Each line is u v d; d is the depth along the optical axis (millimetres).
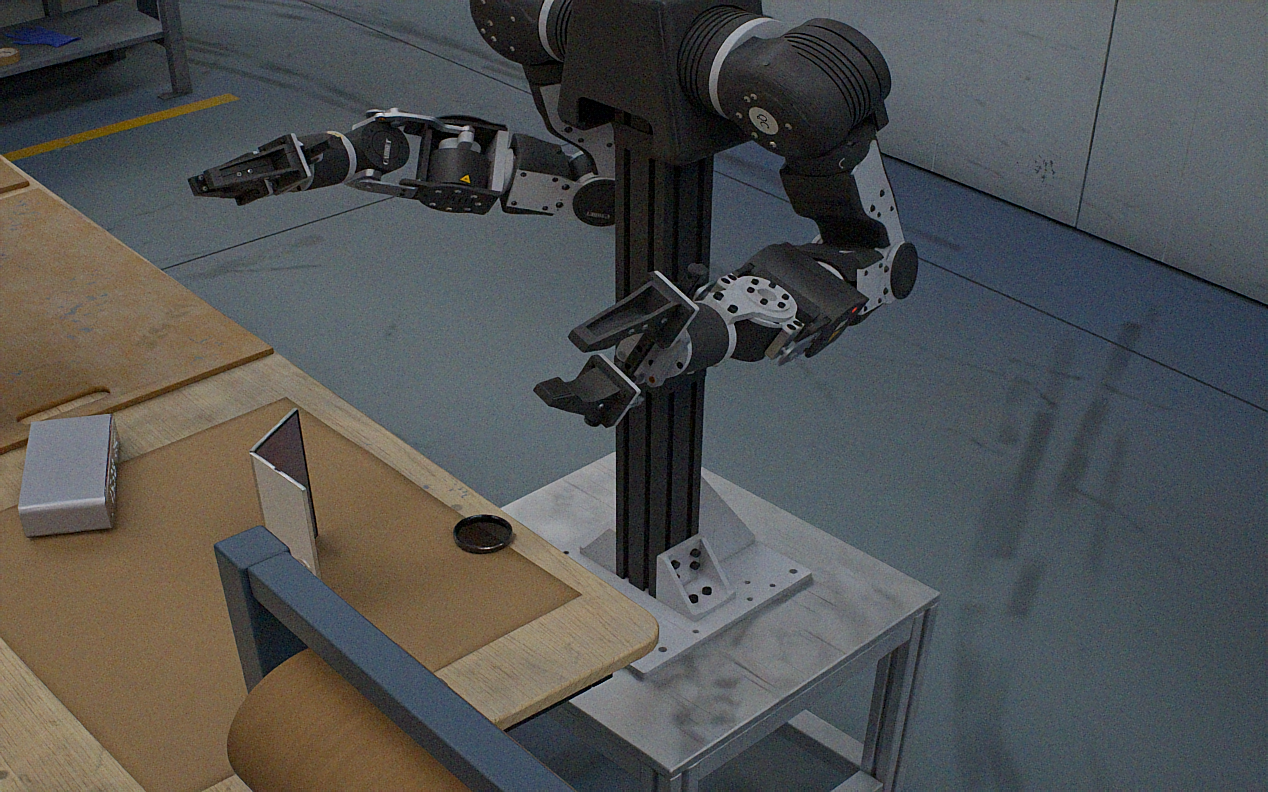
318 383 1623
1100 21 3174
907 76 3641
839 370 2963
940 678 2238
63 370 1630
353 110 4081
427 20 4703
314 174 1417
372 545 1390
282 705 792
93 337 1689
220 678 1241
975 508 2589
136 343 1678
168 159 3820
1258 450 2732
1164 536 2521
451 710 714
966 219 3522
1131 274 3300
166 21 4050
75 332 1699
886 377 2942
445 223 3500
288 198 3618
